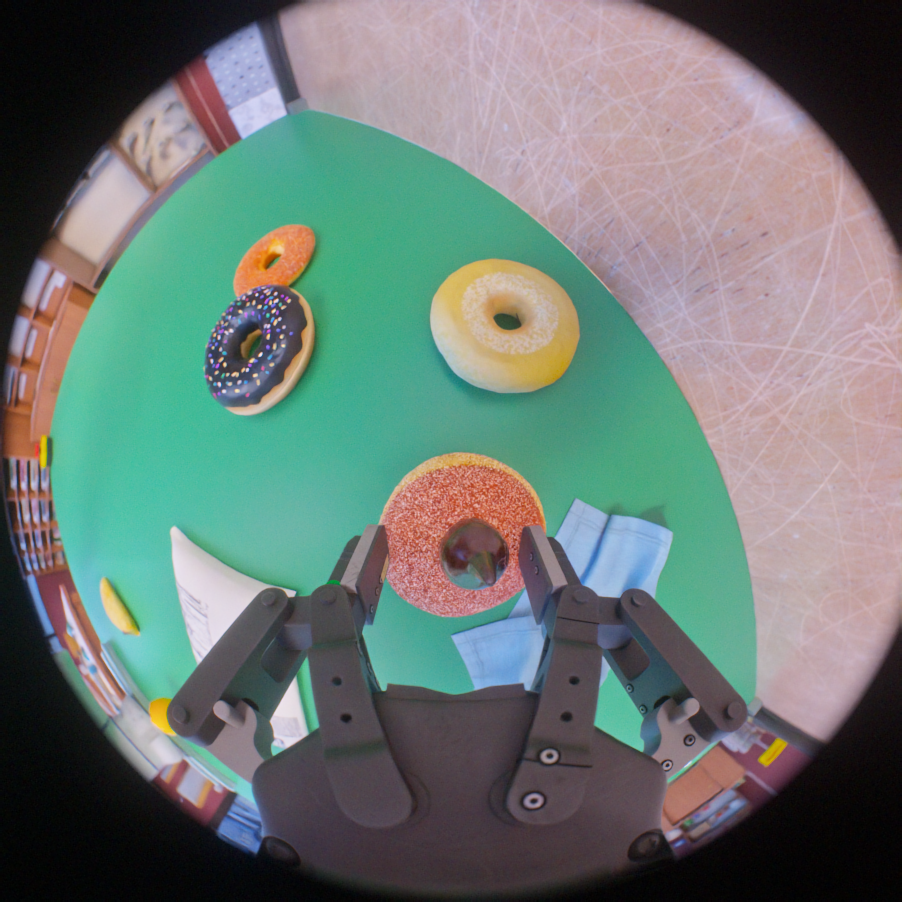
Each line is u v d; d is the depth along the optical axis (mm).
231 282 161
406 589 112
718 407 155
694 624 169
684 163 59
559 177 133
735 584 177
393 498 122
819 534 78
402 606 154
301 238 152
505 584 116
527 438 169
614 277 171
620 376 179
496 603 120
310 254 159
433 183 183
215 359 123
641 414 178
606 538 159
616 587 163
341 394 162
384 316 168
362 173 180
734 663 171
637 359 182
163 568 131
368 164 182
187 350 152
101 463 123
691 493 177
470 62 61
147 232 148
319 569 151
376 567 90
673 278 127
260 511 151
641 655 58
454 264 176
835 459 60
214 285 159
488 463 130
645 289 154
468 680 152
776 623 135
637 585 148
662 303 149
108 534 115
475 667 152
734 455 159
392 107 144
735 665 170
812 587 82
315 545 153
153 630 113
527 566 99
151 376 145
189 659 120
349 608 61
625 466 173
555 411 172
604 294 184
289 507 153
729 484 177
